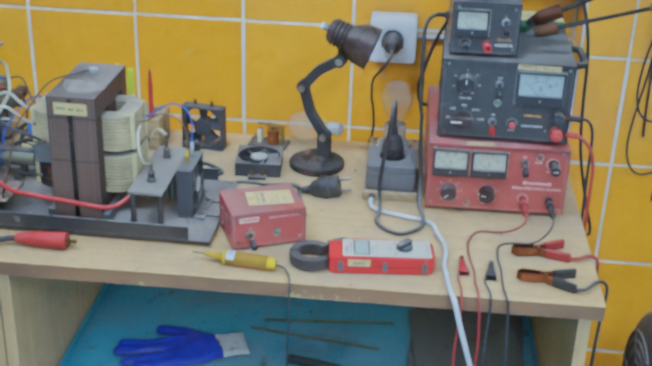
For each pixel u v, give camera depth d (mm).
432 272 1513
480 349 1904
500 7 1568
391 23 1853
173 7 1928
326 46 1933
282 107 1994
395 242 1535
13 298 1574
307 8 1905
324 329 1962
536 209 1685
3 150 1598
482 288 1481
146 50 1970
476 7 1571
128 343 1872
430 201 1693
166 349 1871
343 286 1474
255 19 1924
